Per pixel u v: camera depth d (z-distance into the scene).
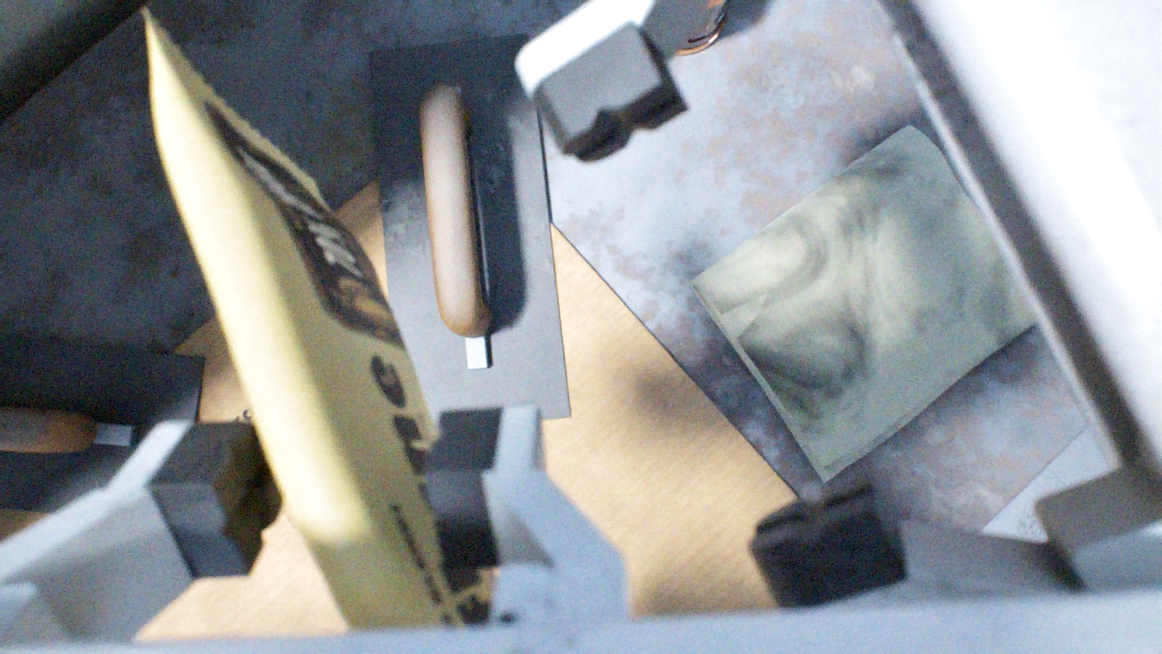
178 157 0.111
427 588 0.101
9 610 0.077
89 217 0.474
